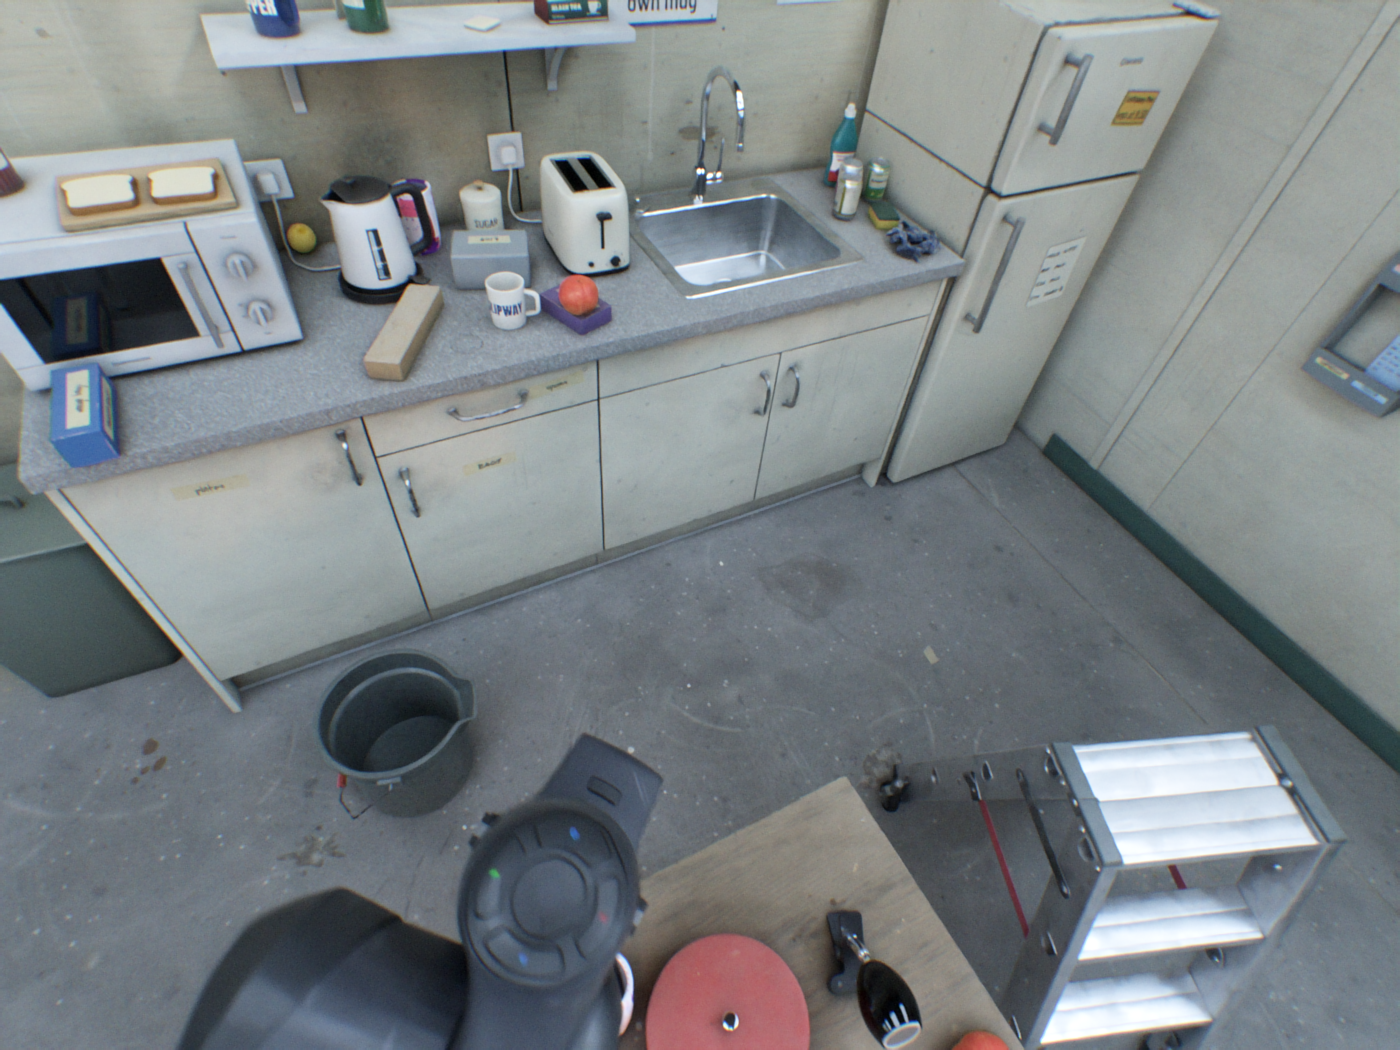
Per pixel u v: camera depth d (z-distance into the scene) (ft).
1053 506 9.003
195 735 6.232
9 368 5.464
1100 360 8.500
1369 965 5.902
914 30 6.468
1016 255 6.862
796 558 8.102
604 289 5.796
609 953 1.028
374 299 5.367
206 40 4.721
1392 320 6.059
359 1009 1.038
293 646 6.162
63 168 4.525
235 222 4.328
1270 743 4.219
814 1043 3.176
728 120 6.810
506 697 6.727
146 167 4.523
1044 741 6.929
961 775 5.217
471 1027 1.005
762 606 7.647
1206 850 3.841
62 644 5.939
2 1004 4.949
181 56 4.718
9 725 6.148
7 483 5.591
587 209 5.472
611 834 1.122
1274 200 6.506
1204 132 6.837
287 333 4.915
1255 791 4.083
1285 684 7.600
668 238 6.897
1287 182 6.395
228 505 4.947
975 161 6.333
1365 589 6.830
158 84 4.759
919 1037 3.226
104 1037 4.885
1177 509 8.226
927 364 7.646
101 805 5.808
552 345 5.273
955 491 9.014
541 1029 1.008
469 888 1.027
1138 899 4.363
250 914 5.415
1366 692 7.095
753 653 7.272
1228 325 7.165
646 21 5.870
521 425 5.683
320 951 1.070
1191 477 7.968
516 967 0.984
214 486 4.795
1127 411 8.376
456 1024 1.060
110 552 4.778
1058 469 9.454
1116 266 7.979
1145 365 8.037
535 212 6.491
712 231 7.075
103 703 6.339
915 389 8.000
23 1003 4.963
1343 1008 5.682
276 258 4.996
